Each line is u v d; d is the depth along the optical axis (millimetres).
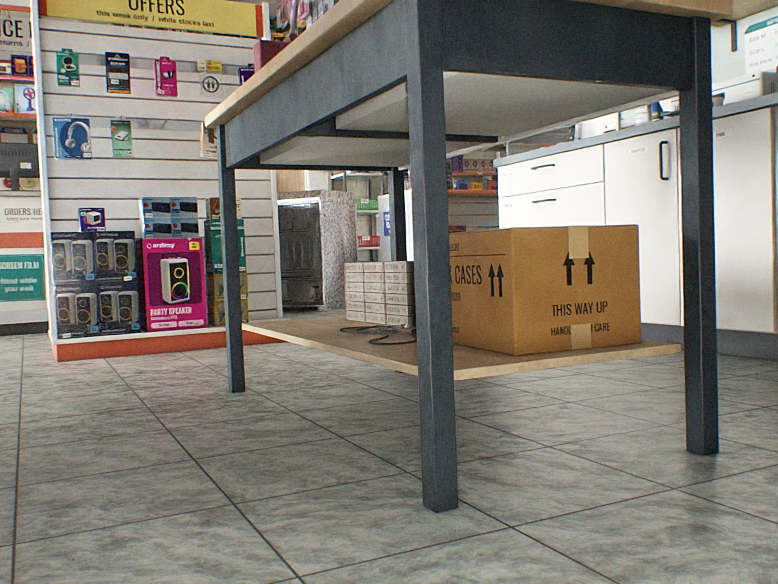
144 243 3466
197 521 1186
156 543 1099
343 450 1590
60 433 1862
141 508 1261
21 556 1069
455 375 1239
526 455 1496
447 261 1179
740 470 1343
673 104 3183
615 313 1464
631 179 3048
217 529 1147
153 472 1478
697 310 1436
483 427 1751
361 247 7605
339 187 7891
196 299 3582
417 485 1328
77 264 3339
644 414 1821
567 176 3403
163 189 3766
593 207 3260
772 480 1279
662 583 905
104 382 2664
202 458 1570
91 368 3050
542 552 1012
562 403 1990
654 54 1378
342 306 6187
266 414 1996
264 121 1940
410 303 2025
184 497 1311
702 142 1421
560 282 1411
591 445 1553
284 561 1015
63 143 3423
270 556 1034
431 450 1180
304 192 5950
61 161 3556
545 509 1179
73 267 3332
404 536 1089
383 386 2358
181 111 3796
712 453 1453
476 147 2138
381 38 1299
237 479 1408
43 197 3521
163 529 1156
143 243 3464
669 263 2892
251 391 2361
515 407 1962
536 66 1261
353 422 1858
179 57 3786
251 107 2041
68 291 3326
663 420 1751
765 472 1325
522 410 1922
